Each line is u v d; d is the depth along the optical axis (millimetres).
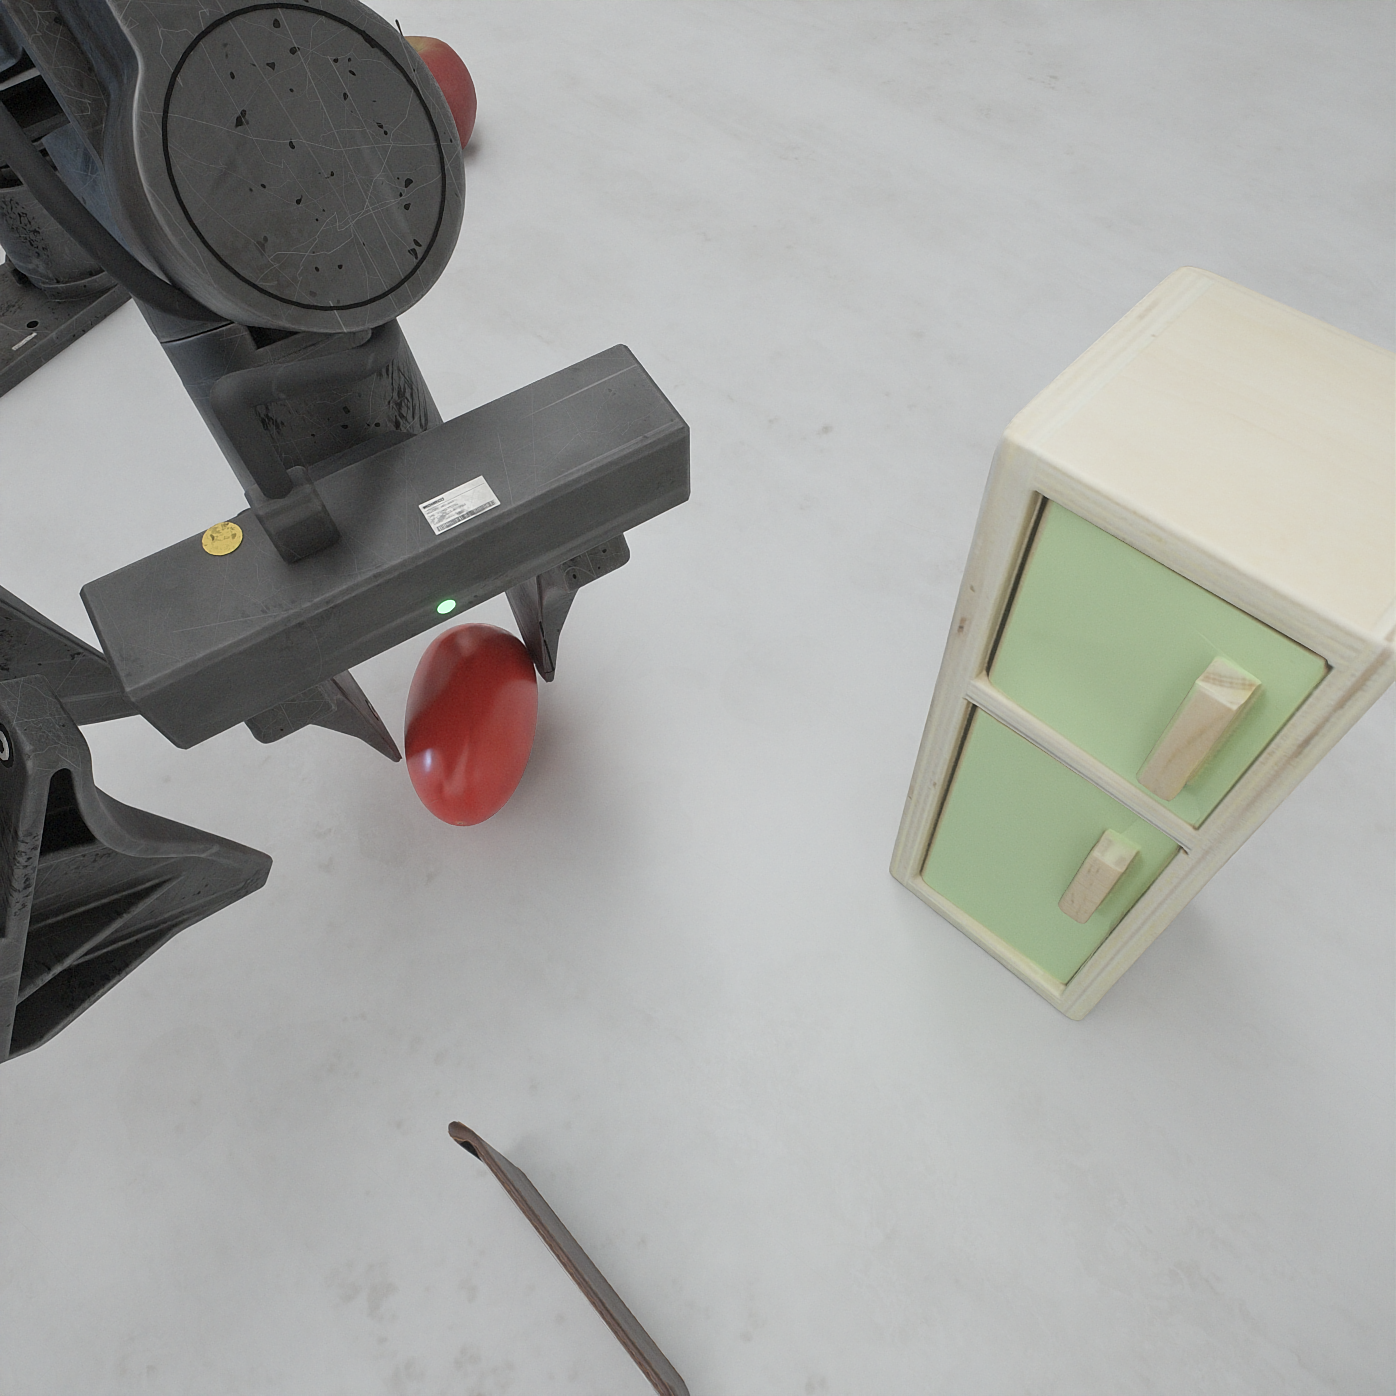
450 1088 339
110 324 548
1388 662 167
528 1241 315
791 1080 336
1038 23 664
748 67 652
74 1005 250
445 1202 322
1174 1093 329
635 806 389
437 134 197
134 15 168
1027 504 202
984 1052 338
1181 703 198
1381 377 196
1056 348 508
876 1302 303
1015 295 529
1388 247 536
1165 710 214
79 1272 316
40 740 185
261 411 260
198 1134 335
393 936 367
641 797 391
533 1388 296
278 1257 316
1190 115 605
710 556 450
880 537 451
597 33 681
